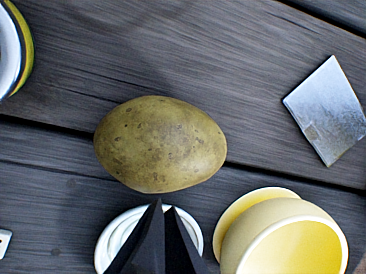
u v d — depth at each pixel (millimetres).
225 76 258
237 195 298
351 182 330
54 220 258
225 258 263
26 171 240
